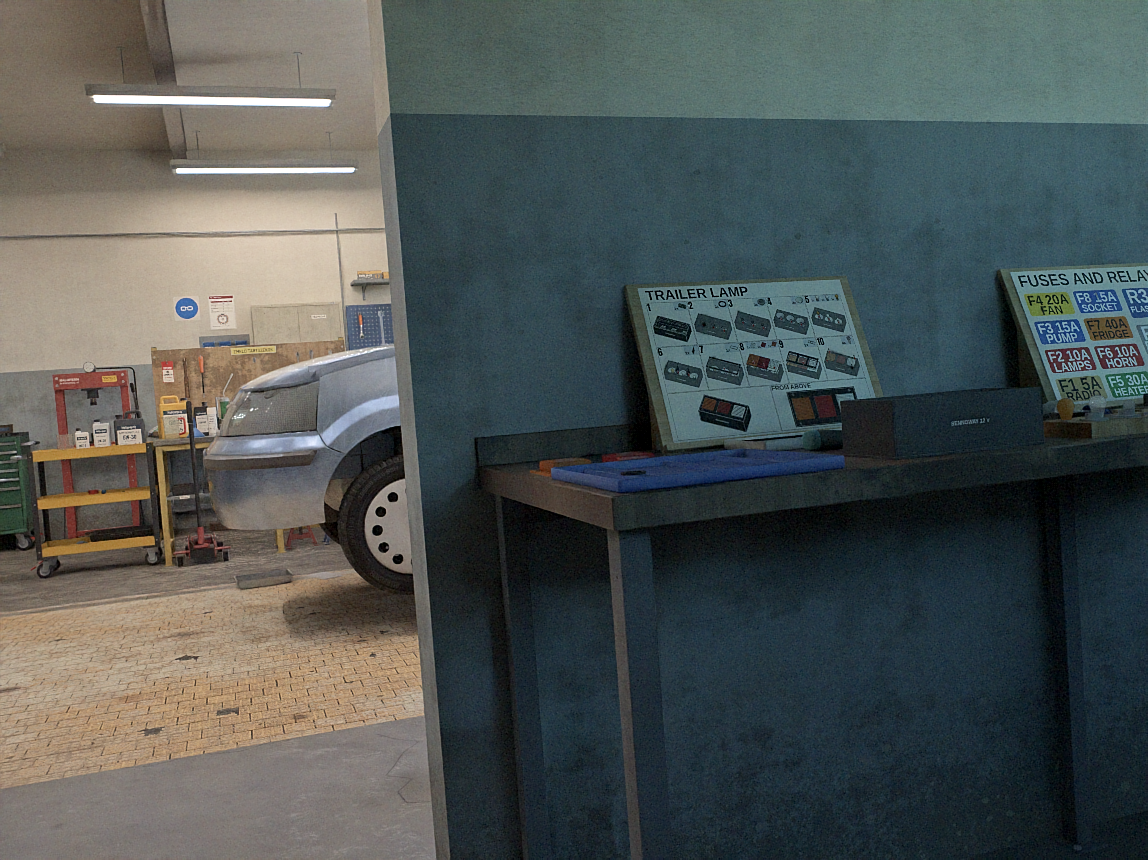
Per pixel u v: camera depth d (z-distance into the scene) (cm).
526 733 171.5
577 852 182.2
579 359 180.9
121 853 241.8
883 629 202.1
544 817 172.8
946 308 205.7
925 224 203.7
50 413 887.8
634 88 183.4
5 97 735.6
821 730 197.9
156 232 912.8
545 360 178.9
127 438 699.2
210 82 736.2
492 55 175.0
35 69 682.4
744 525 191.8
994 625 210.7
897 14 200.9
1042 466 132.7
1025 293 207.7
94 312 897.7
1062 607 208.2
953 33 205.2
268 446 423.0
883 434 132.3
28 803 278.3
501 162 175.8
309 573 623.4
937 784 206.8
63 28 615.1
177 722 342.4
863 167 198.9
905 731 204.1
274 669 402.1
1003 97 209.3
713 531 189.8
